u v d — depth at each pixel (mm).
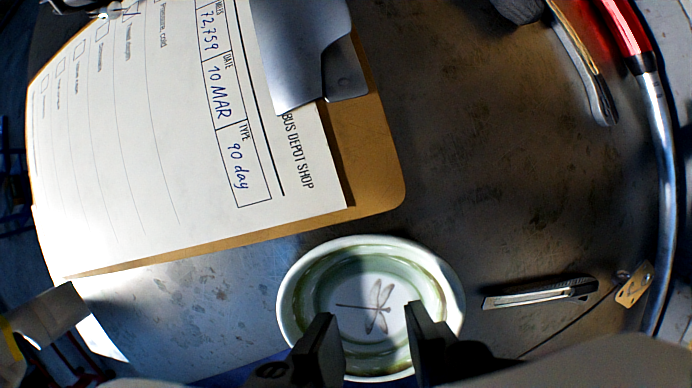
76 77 102
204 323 140
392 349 125
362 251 122
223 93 114
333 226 132
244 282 136
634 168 135
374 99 119
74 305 254
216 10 104
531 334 154
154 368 149
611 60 118
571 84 122
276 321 141
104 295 135
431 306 123
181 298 136
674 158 101
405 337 125
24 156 881
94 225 122
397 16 114
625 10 78
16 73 714
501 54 119
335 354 81
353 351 127
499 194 133
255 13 103
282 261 134
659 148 114
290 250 133
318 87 107
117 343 144
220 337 142
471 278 141
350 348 127
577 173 133
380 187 126
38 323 159
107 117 111
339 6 94
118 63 105
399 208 132
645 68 94
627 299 118
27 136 104
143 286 134
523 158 130
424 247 110
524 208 135
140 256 126
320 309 129
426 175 129
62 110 105
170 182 120
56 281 333
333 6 96
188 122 115
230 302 138
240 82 114
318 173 123
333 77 115
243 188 123
